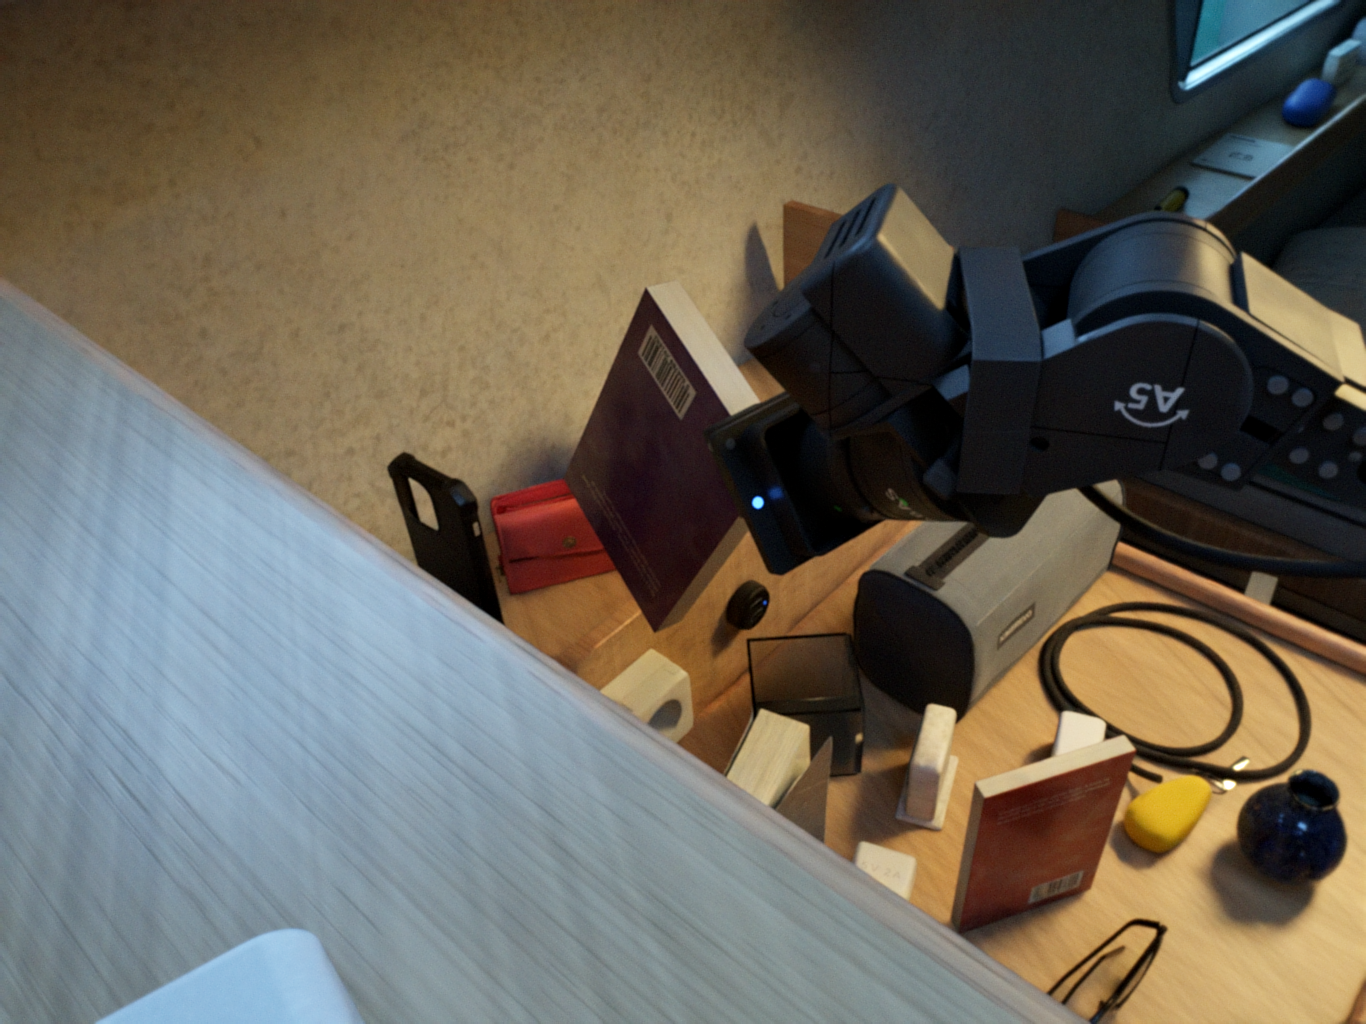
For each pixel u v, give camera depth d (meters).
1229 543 1.460
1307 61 1.916
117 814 0.149
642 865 0.138
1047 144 1.385
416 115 0.780
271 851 0.143
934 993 0.123
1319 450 0.353
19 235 0.621
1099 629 0.915
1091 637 0.908
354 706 0.162
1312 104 1.690
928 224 0.384
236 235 0.715
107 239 0.657
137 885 0.140
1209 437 0.335
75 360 0.250
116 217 0.657
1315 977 0.672
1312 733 0.817
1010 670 0.886
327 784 0.151
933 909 0.727
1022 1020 0.119
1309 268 1.584
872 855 0.730
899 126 1.175
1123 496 0.893
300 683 0.166
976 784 0.625
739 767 0.611
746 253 1.052
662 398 0.599
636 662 0.777
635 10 0.889
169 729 0.160
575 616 0.810
